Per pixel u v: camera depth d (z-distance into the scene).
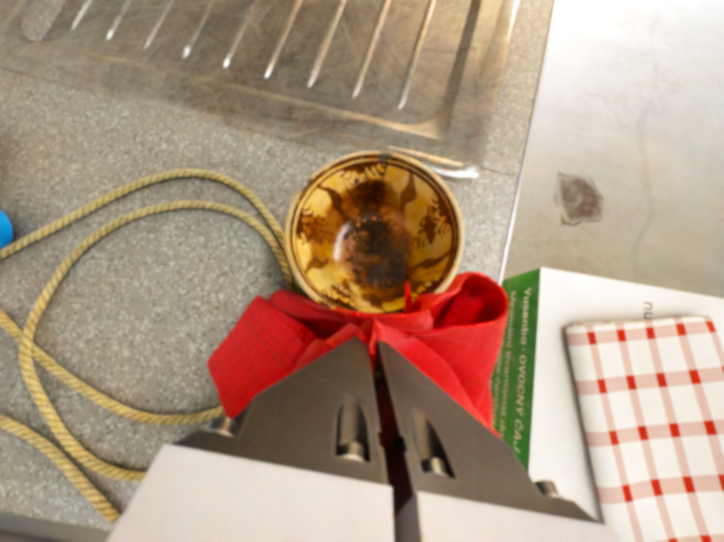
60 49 0.286
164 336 0.223
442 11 0.288
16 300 0.233
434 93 0.267
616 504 0.269
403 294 0.191
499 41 0.268
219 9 0.298
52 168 0.259
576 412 0.299
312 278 0.180
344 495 0.050
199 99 0.267
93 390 0.213
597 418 0.285
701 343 0.298
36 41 0.291
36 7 0.302
